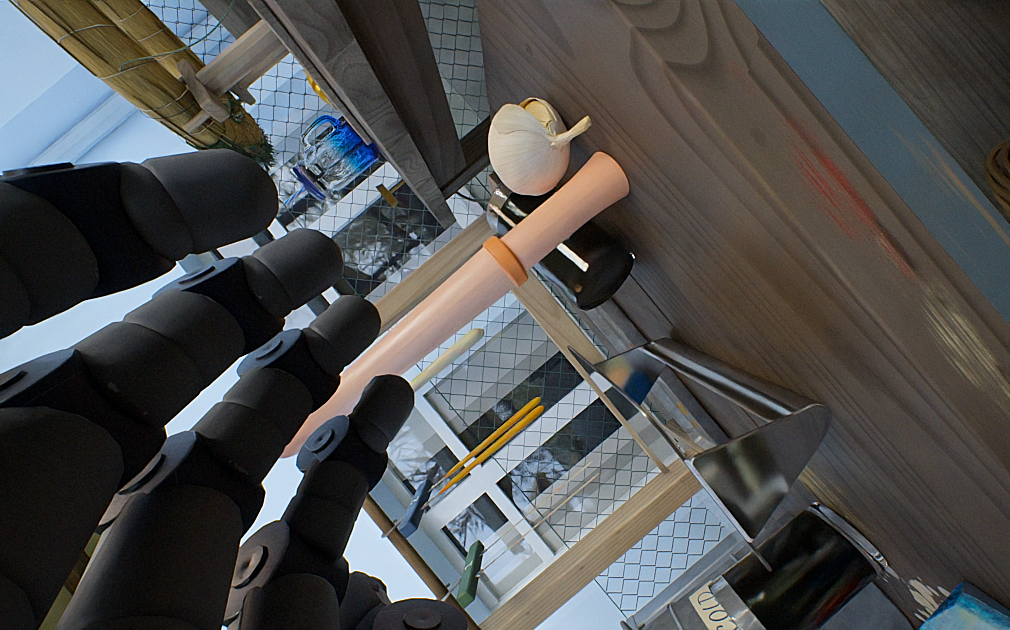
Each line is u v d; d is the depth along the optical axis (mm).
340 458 82
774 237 170
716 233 203
